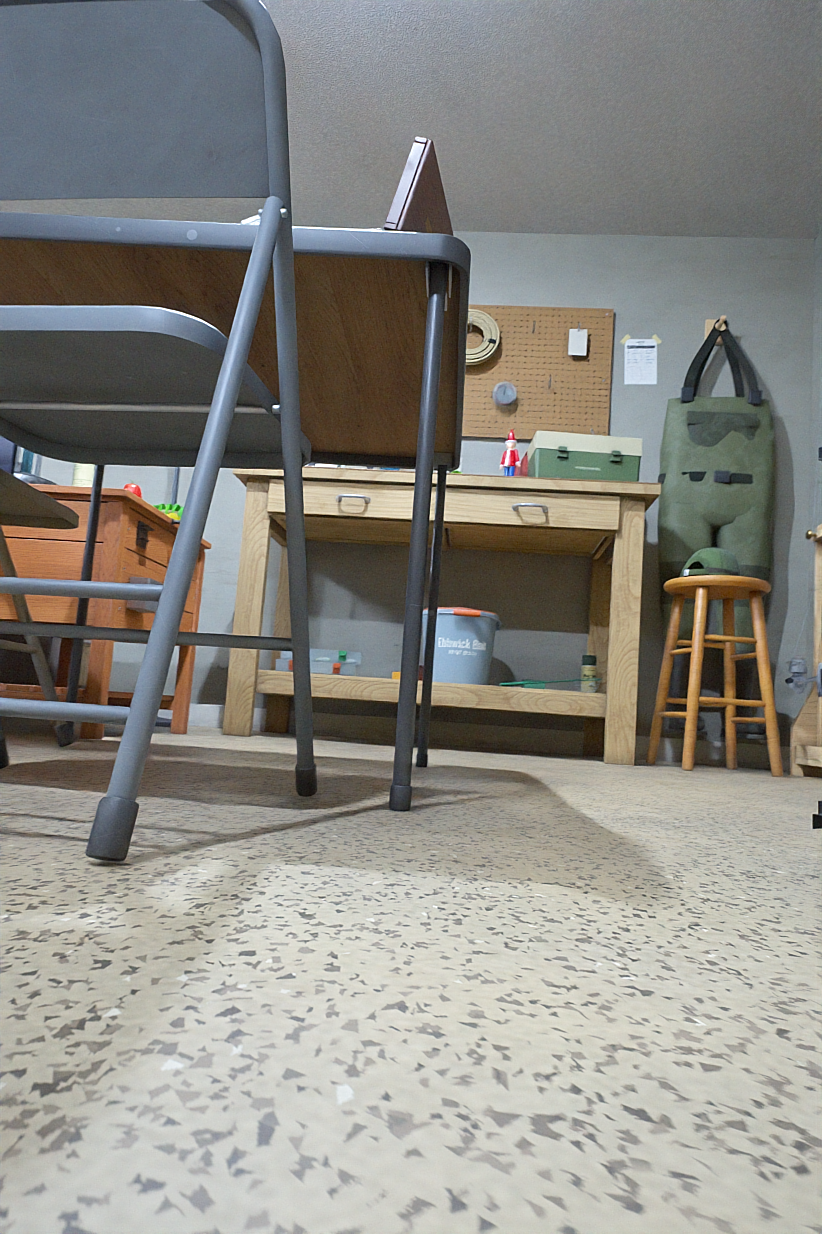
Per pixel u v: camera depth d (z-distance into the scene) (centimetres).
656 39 236.3
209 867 55.4
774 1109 25.5
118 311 69.9
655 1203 20.0
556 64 247.5
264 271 74.9
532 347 324.5
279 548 324.6
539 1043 29.3
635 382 322.2
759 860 76.5
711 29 231.8
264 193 80.4
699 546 299.1
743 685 292.3
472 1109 24.0
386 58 249.8
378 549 321.7
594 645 305.4
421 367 135.5
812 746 256.5
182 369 82.4
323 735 313.3
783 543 310.7
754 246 325.6
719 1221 19.5
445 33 239.3
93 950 36.1
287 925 42.3
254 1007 30.7
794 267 323.4
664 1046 29.9
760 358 320.0
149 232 100.0
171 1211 18.4
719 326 315.5
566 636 312.3
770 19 227.5
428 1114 23.5
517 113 268.3
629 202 309.4
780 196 300.3
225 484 329.4
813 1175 21.9
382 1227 18.3
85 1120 21.9
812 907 56.7
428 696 173.3
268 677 264.1
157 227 100.0
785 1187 21.2
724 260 325.8
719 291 324.4
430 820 87.7
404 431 167.0
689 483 302.0
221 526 327.4
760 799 151.6
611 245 329.9
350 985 33.9
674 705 294.2
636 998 34.9
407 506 261.7
